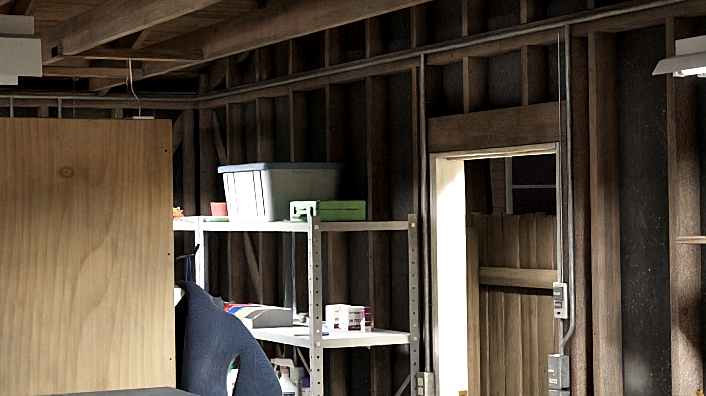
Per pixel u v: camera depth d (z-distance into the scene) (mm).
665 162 4729
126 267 3943
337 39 6748
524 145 5287
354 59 6692
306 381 6548
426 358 5903
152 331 3972
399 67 6124
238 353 4077
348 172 6764
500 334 7704
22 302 3819
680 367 4538
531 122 5250
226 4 7472
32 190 3834
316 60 7050
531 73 5280
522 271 7426
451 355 5872
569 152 5011
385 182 6390
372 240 6361
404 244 6289
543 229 7342
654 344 4789
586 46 5056
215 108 8218
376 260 6366
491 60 5652
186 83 8369
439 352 5848
